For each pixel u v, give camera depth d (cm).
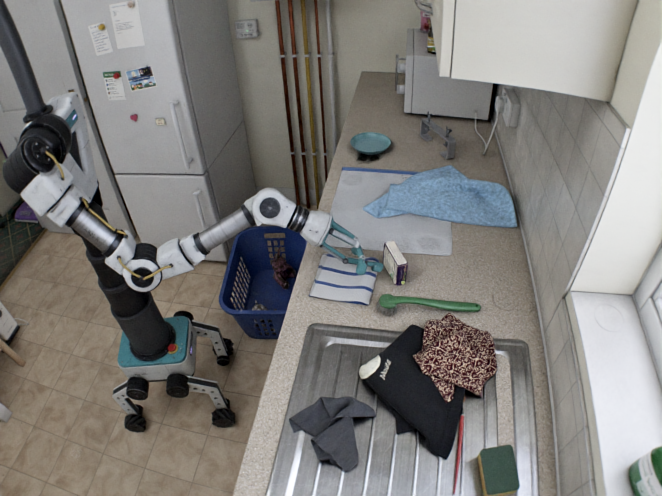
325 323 99.6
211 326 180.4
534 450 72.6
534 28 58.2
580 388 68.0
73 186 88.2
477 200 129.1
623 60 56.9
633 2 50.9
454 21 61.3
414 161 148.4
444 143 148.7
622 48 56.1
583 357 70.5
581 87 62.9
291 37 204.1
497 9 57.6
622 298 79.0
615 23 53.7
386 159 149.9
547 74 63.0
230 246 243.3
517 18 57.8
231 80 218.6
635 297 78.0
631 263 73.9
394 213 125.6
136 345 148.2
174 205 217.5
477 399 83.3
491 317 98.1
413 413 79.5
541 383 83.9
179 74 165.8
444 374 84.6
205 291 231.0
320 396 86.2
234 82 223.0
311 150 255.6
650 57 48.8
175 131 185.8
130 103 178.1
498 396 82.9
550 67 62.0
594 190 70.1
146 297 142.1
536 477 68.4
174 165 199.4
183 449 164.7
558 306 85.4
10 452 156.3
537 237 105.0
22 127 214.0
